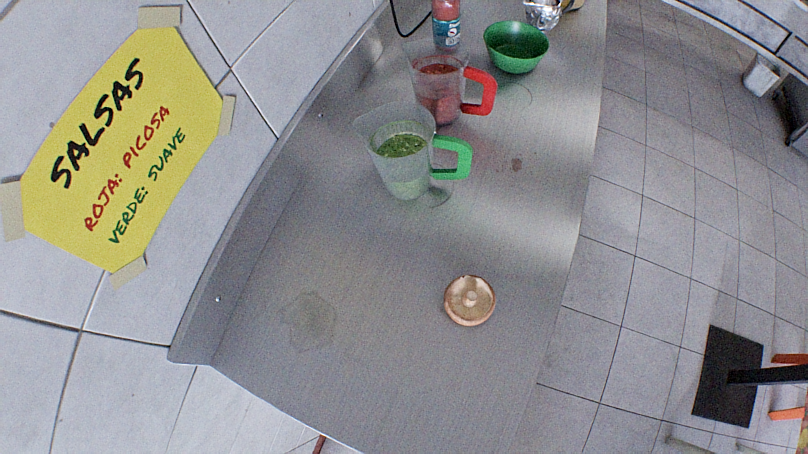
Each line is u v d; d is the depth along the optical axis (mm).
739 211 1328
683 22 1885
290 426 804
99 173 206
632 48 1768
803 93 1258
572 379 1179
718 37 1826
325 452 1161
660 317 1215
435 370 389
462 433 360
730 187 1379
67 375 205
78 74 157
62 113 157
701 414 1035
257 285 444
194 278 363
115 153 215
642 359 1167
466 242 440
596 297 1278
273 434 711
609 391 1143
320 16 401
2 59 94
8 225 135
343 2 431
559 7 512
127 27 178
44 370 178
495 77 536
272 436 709
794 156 1405
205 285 366
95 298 231
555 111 502
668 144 1496
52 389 186
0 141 115
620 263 1314
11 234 138
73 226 194
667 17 1904
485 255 432
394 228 455
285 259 454
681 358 1142
